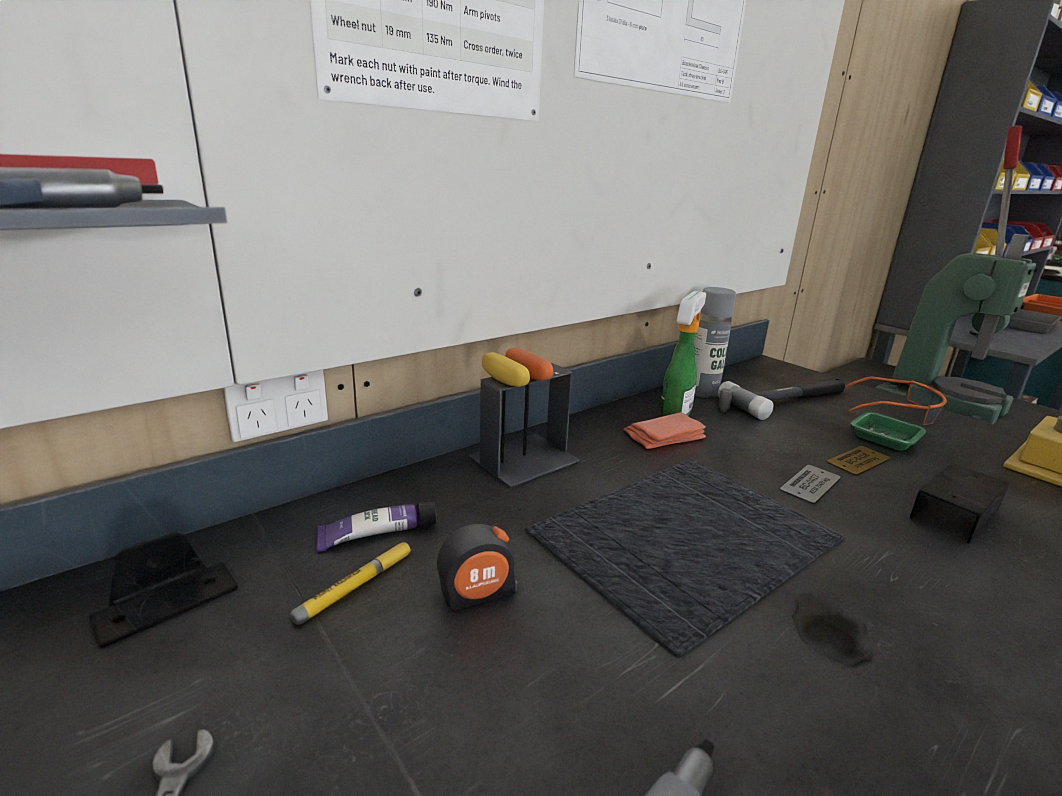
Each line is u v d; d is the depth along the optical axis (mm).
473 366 891
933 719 491
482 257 793
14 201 394
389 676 507
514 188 790
